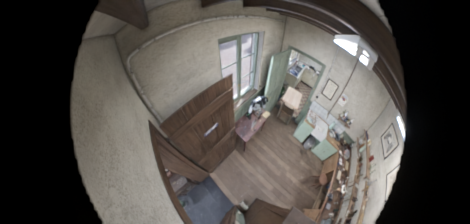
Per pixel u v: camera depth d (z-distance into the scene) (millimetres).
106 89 146
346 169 1184
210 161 1880
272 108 3576
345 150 1500
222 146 1974
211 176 2256
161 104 874
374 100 631
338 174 1212
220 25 929
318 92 2107
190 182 1619
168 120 758
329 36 1196
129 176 157
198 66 1033
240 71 1850
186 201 1693
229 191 2034
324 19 426
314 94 2237
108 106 154
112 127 159
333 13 147
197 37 830
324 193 1479
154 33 487
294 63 4386
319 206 1296
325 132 2044
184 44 771
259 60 2013
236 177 2263
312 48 1701
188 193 1895
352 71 1057
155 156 464
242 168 2412
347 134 1623
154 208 179
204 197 1891
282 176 2204
